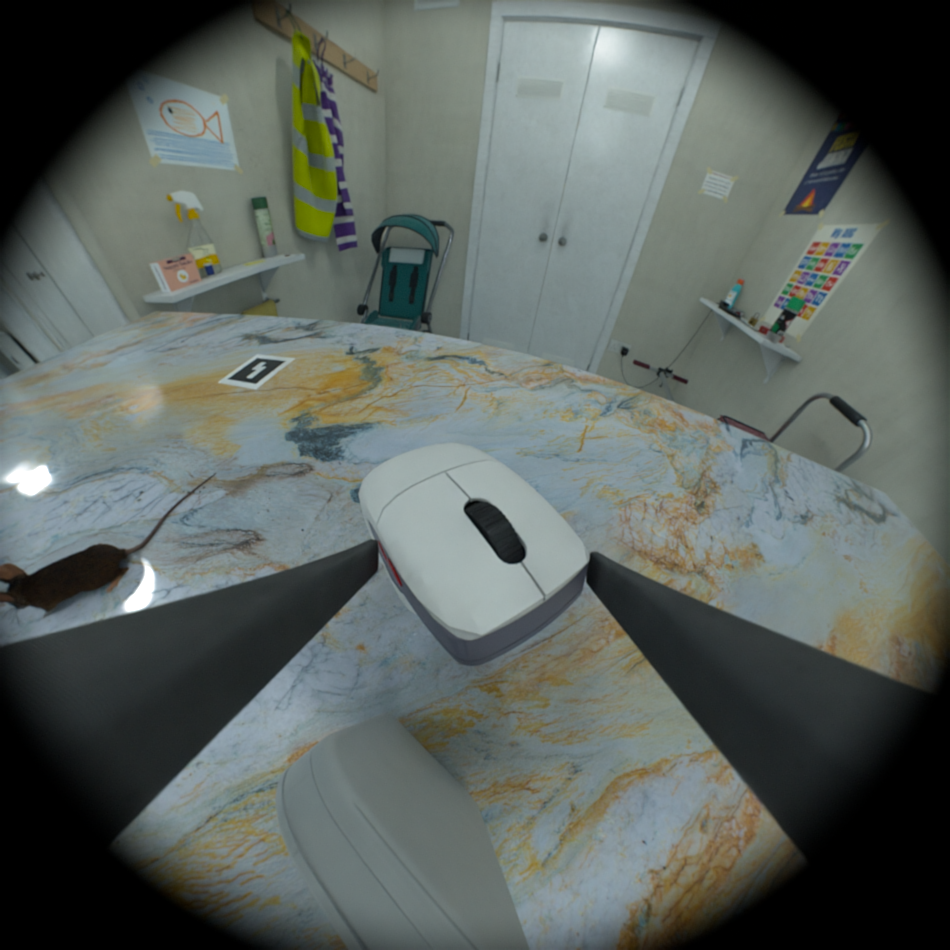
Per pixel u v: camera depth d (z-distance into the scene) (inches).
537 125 38.03
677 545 7.53
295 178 30.98
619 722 4.46
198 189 22.06
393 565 3.77
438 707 4.60
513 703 4.74
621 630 5.83
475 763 3.95
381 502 4.05
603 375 74.18
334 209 37.26
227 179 24.36
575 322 66.67
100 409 9.19
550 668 5.24
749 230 37.88
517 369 13.39
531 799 3.55
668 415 12.53
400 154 47.14
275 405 10.11
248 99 21.22
